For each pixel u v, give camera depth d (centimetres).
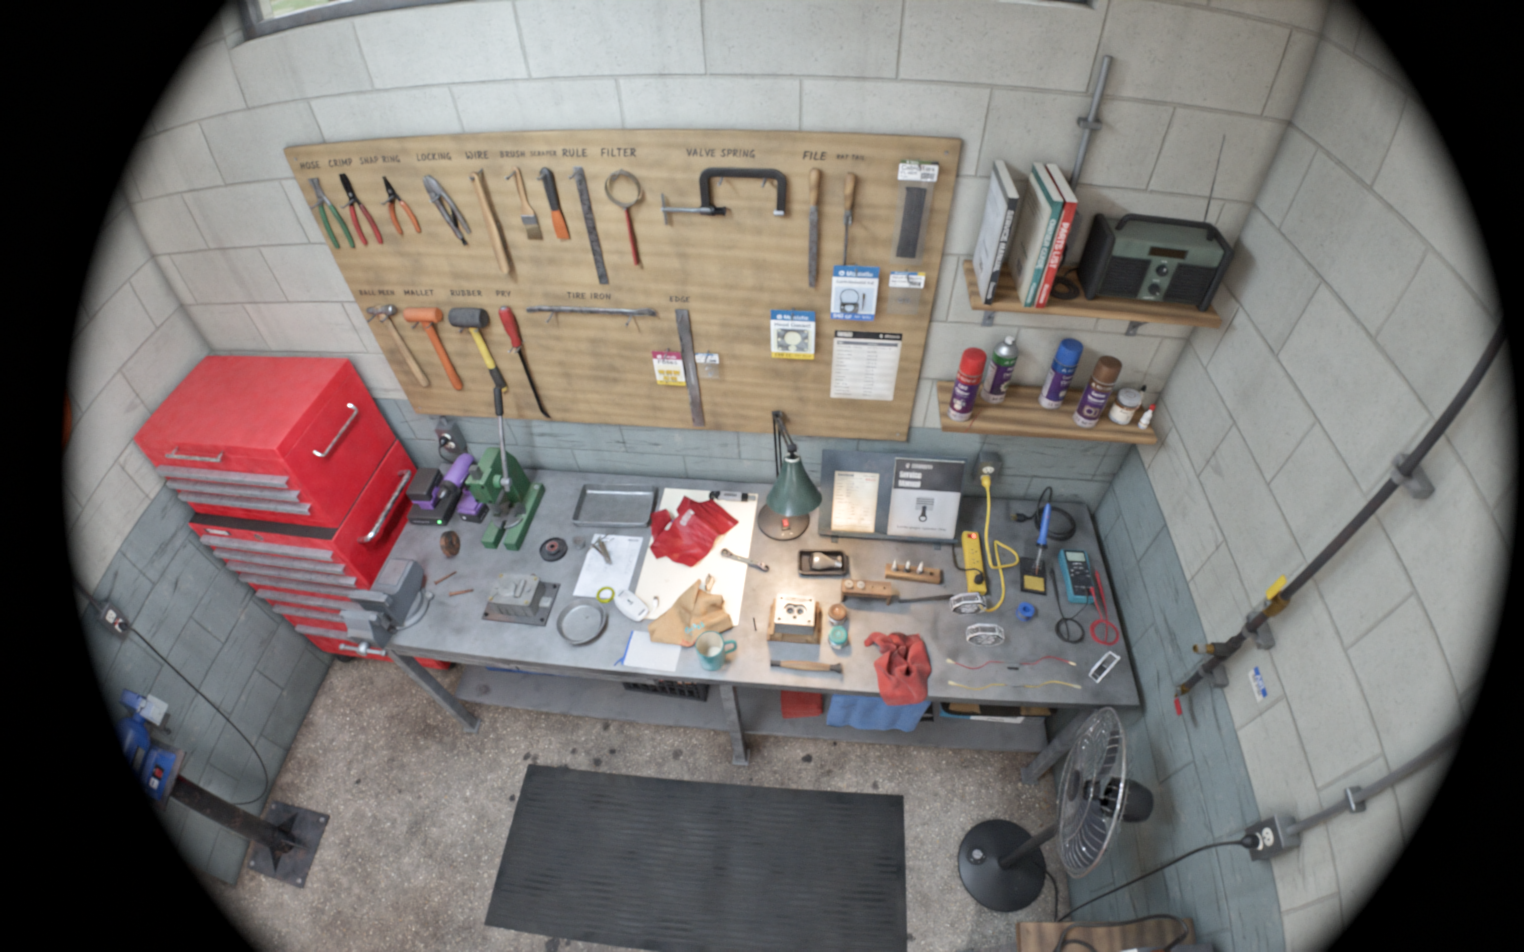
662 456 222.1
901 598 195.0
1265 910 111.3
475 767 242.2
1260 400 135.0
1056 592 195.1
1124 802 129.2
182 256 171.1
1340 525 108.2
